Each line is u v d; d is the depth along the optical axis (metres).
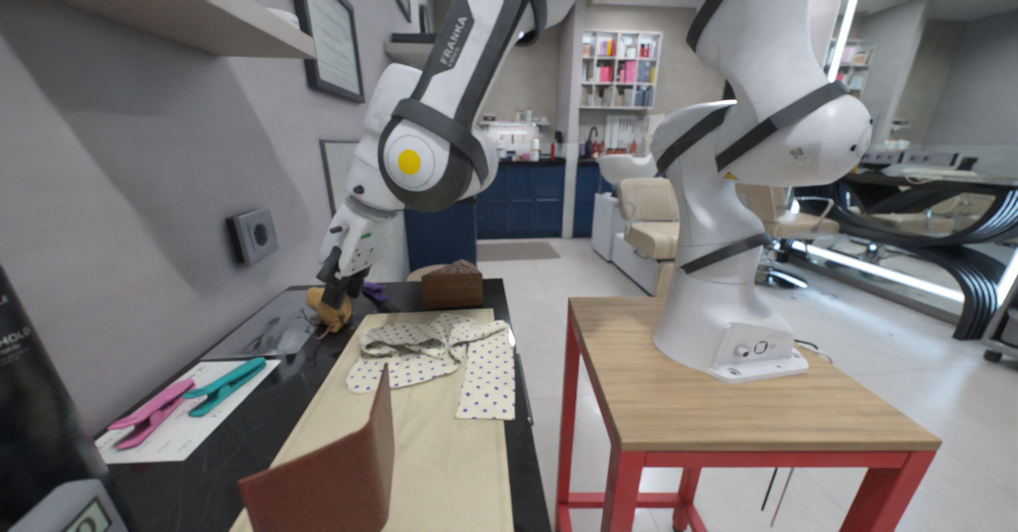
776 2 0.345
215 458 0.309
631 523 0.427
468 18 0.292
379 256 0.529
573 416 0.813
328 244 0.446
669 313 0.540
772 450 0.388
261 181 0.624
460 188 0.330
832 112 0.346
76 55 0.340
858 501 0.450
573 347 0.750
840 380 0.483
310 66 0.797
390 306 0.596
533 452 0.315
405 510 0.264
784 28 0.353
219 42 0.455
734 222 0.451
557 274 2.843
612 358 0.530
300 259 0.752
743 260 0.457
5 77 0.288
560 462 0.862
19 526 0.180
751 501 1.043
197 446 0.321
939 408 1.413
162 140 0.430
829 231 2.438
